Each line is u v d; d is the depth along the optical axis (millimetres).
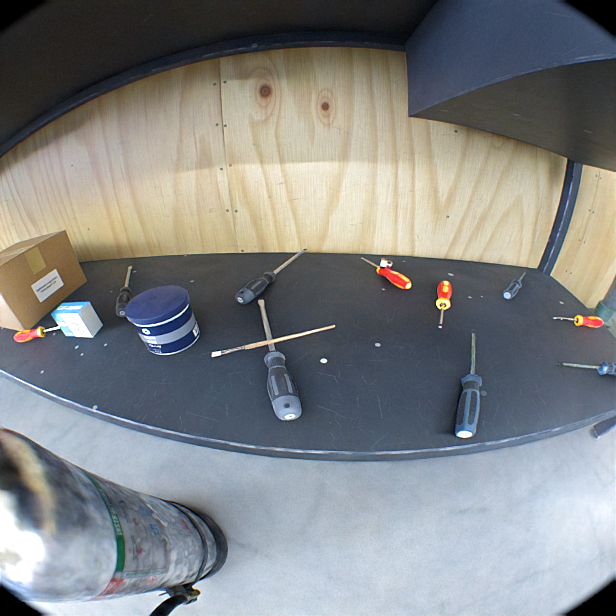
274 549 269
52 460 109
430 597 145
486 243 702
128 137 555
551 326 419
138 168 630
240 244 797
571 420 231
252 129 556
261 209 716
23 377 317
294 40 315
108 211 730
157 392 328
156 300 383
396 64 387
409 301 514
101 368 361
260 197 691
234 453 443
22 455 85
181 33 230
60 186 650
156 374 358
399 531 286
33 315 460
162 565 115
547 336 394
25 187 631
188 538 188
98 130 523
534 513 239
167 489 357
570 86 68
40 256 467
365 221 713
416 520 300
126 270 700
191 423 289
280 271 639
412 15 175
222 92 477
